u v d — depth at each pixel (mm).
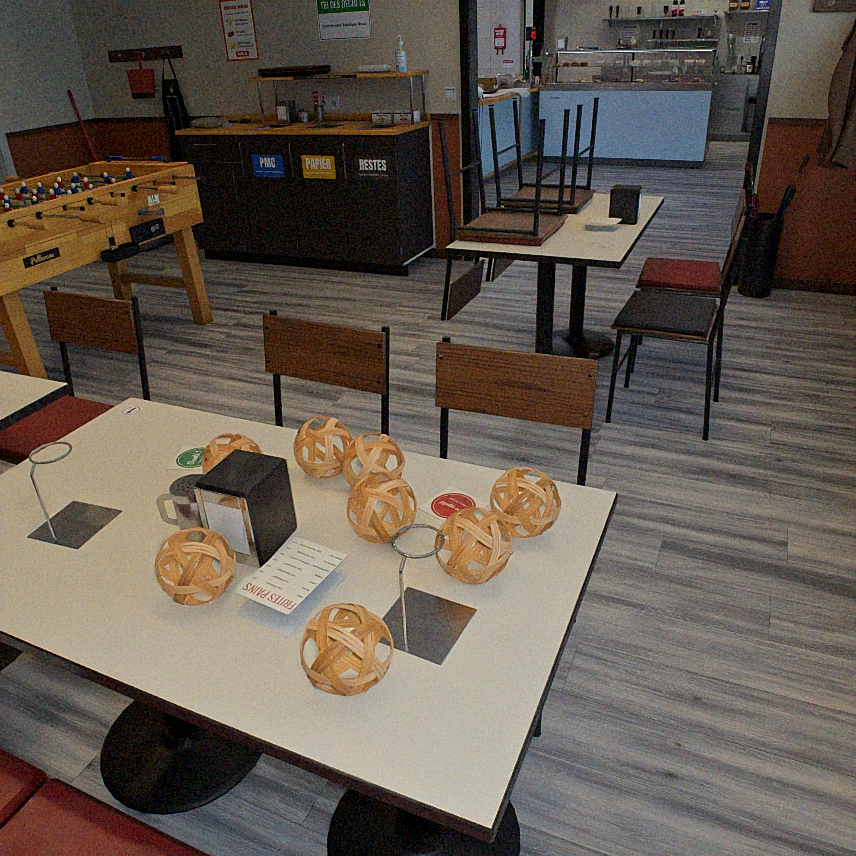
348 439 1421
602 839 1483
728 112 10000
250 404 3354
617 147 8511
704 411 2846
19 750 1726
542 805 1558
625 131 8390
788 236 4330
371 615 921
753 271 4292
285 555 1135
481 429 3053
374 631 975
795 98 3979
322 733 883
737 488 2590
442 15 4548
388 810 1529
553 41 11059
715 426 2992
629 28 10542
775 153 4150
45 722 1800
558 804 1559
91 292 5025
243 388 3511
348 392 3422
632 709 1771
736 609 2056
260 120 5419
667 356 3638
